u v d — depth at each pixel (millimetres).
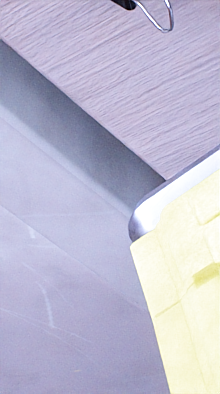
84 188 395
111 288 450
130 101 352
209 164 121
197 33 324
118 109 356
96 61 338
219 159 120
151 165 380
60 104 396
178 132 363
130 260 431
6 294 461
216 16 318
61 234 420
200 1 313
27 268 443
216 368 97
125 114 358
